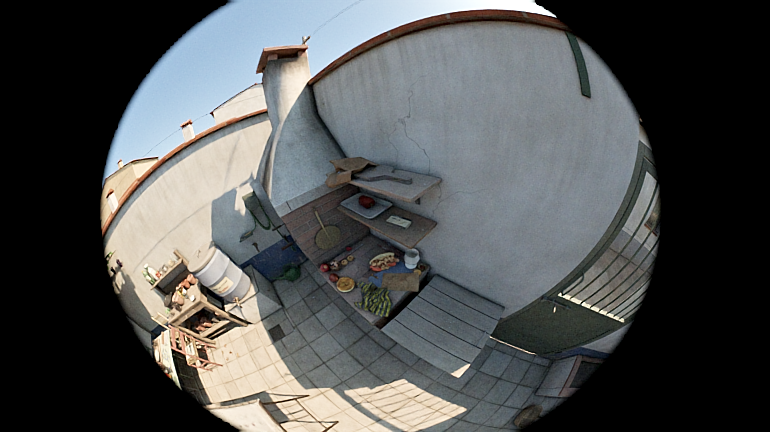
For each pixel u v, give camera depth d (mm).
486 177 475
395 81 467
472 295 814
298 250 2070
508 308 654
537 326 499
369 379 793
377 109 620
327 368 888
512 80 212
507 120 311
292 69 616
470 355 479
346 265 1114
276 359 875
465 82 317
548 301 399
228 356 654
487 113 343
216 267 884
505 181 428
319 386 674
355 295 894
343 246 1224
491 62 210
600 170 131
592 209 192
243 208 1340
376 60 432
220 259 965
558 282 358
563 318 326
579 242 258
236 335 1001
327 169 923
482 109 346
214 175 977
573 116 136
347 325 1354
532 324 533
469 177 526
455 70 305
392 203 949
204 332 672
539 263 428
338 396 588
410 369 862
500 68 208
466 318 692
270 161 874
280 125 792
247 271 1447
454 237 740
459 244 738
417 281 933
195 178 814
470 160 486
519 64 155
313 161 884
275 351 968
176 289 635
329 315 1465
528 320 557
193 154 710
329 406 453
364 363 959
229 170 1089
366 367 918
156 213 469
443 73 337
